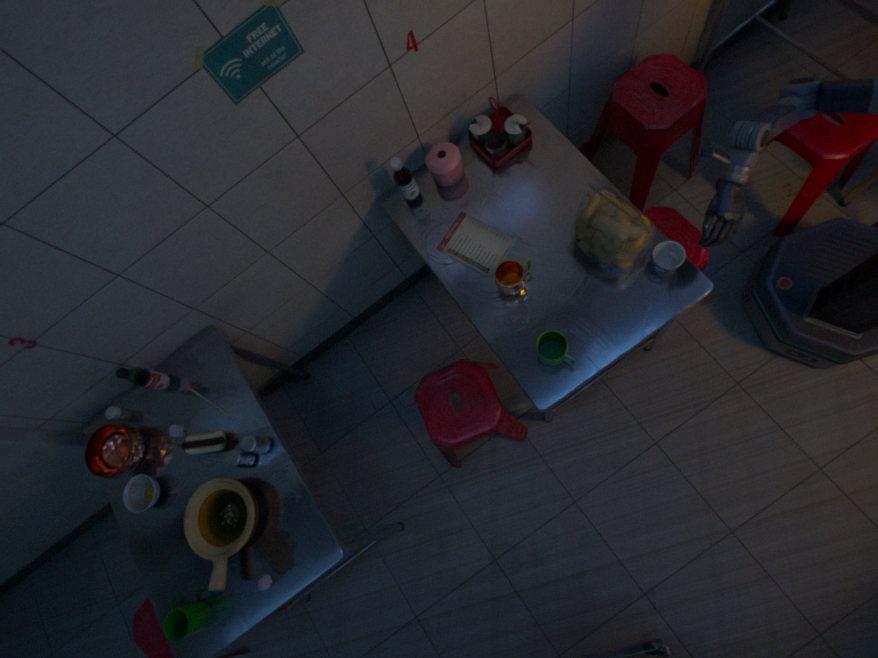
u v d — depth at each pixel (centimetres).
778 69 227.9
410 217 165.9
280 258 168.1
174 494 159.9
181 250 140.3
